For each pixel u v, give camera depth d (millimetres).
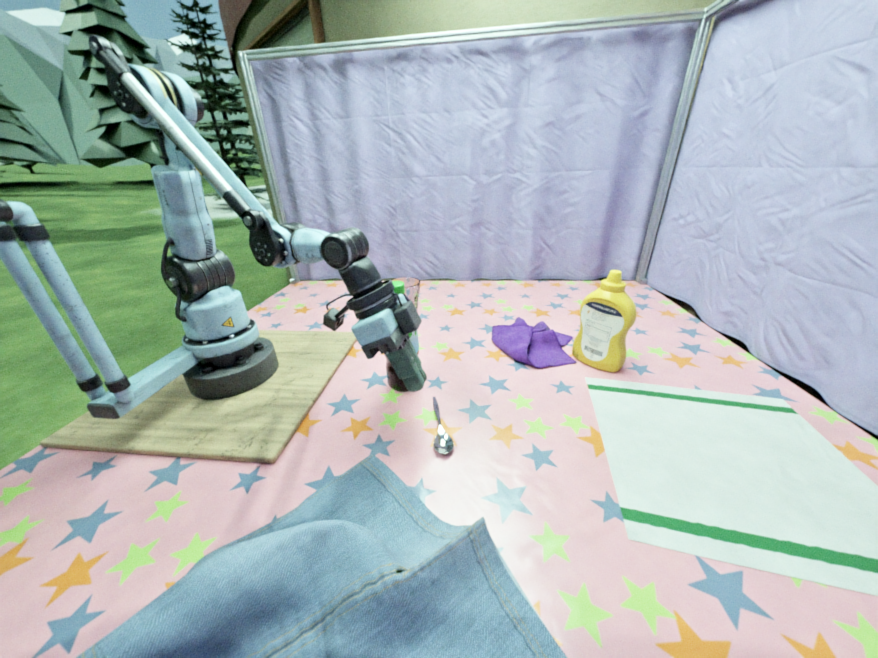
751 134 695
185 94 431
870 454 432
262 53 915
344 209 1113
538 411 531
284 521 376
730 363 633
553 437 480
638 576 315
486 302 966
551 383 598
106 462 470
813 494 383
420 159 1016
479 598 295
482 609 290
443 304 964
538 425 503
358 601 269
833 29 524
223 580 268
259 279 3871
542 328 752
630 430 485
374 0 1251
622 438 472
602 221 1026
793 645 267
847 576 308
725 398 541
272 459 450
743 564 320
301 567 296
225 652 264
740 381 582
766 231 640
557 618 289
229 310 560
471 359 683
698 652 265
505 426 504
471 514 378
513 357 667
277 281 3770
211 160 420
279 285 3631
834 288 522
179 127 414
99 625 297
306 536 307
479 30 836
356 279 410
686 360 648
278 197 1086
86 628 295
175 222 481
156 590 321
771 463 424
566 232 1065
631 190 997
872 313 474
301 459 461
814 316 550
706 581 310
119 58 376
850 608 287
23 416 1738
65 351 410
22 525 387
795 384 613
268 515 387
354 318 897
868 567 314
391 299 426
